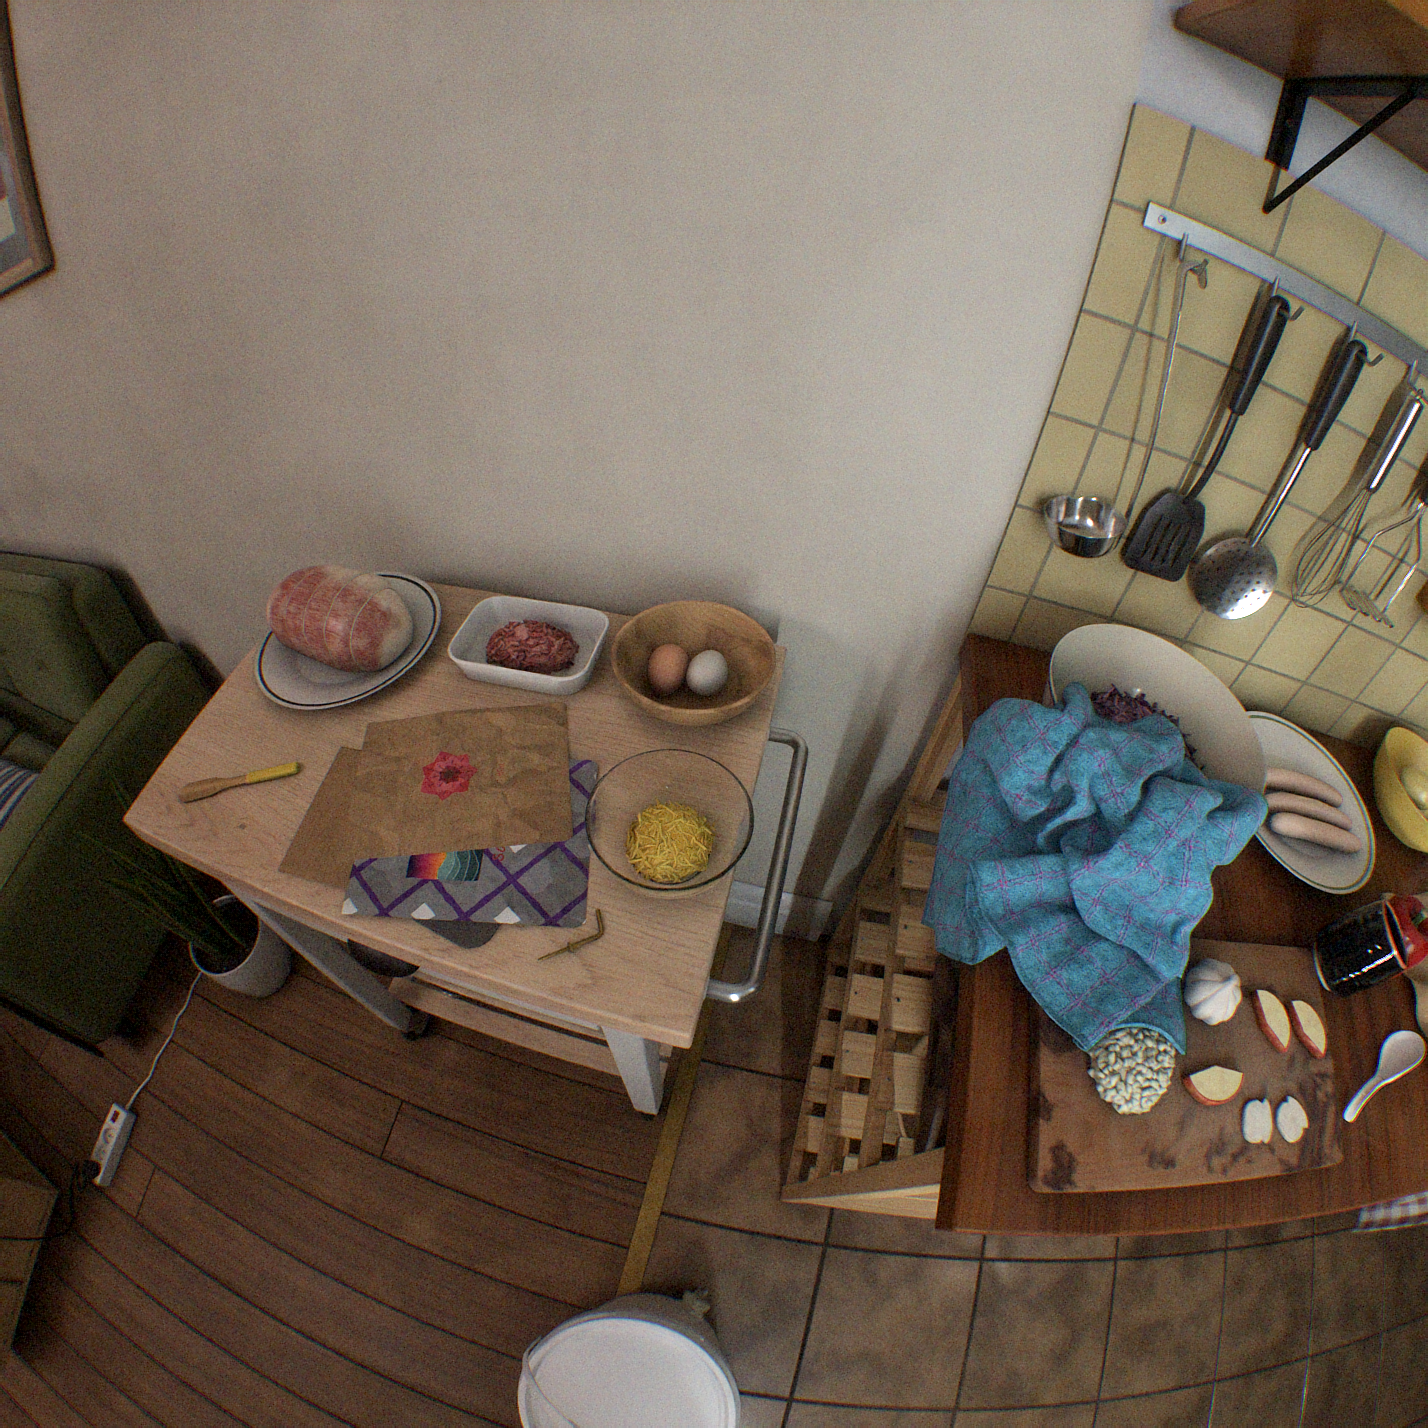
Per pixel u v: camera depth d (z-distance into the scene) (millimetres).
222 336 627
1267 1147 354
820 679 884
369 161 456
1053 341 493
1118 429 528
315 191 480
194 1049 1113
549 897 545
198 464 803
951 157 395
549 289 558
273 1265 854
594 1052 1094
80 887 907
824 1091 1151
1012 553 665
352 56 362
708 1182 1098
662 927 540
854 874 1238
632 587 837
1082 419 533
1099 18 260
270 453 770
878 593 759
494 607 755
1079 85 313
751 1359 867
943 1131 632
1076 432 545
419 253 538
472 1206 1020
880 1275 979
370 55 363
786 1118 1190
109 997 974
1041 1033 433
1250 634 639
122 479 852
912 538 693
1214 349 436
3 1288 502
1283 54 189
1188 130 302
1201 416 487
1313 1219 925
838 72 359
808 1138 1089
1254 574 569
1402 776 586
